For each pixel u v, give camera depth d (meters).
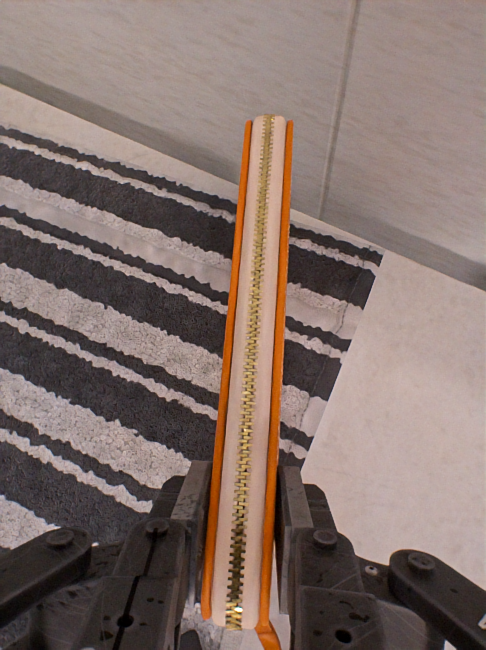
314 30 0.175
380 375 0.207
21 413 0.210
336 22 0.168
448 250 0.255
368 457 0.195
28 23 0.269
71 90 0.313
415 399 0.202
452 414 0.199
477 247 0.240
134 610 0.061
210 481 0.124
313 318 0.214
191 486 0.113
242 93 0.228
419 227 0.250
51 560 0.079
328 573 0.080
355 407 0.203
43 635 0.079
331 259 0.224
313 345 0.210
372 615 0.063
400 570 0.082
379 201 0.248
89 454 0.201
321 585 0.076
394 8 0.153
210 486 0.125
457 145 0.189
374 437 0.198
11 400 0.212
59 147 0.261
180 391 0.207
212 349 0.213
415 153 0.204
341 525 0.187
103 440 0.203
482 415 0.198
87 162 0.256
